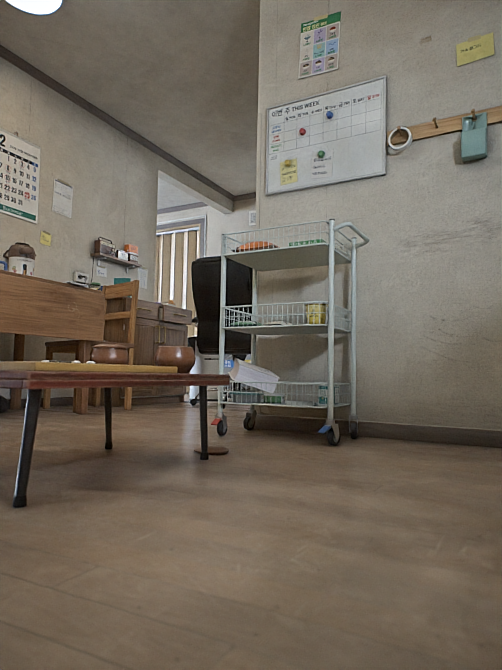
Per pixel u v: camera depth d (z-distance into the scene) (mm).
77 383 972
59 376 935
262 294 2342
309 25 2333
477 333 1891
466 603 559
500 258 1875
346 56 2234
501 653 462
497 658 453
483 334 1881
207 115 4013
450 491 1103
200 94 3719
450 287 1949
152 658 439
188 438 1904
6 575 612
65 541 733
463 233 1943
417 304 2003
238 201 5797
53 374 924
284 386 2251
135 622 500
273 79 2404
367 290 2104
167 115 4028
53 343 3244
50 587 579
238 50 3217
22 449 926
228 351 3760
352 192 2170
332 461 1451
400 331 2026
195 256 6153
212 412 3218
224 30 3038
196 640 469
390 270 2065
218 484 1120
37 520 834
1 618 508
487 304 1883
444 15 2046
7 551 692
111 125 4117
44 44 3215
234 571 630
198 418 2766
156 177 4612
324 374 2165
